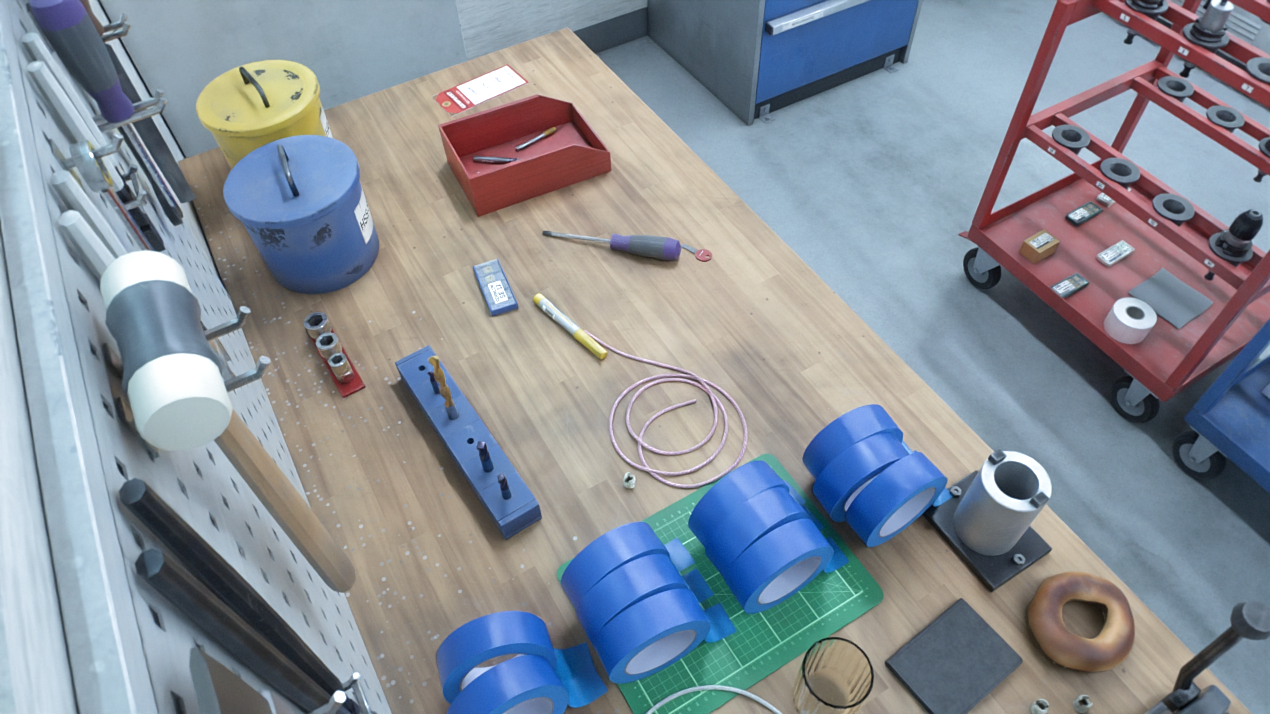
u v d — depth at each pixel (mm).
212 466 528
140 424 364
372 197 1333
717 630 891
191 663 287
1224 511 1940
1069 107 2018
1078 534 1915
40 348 349
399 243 1267
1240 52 1622
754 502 859
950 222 2550
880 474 870
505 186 1279
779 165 2730
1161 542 1897
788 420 1056
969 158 2731
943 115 2873
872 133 2821
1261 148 1904
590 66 1539
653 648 864
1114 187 1840
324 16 1566
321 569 588
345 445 1049
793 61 2753
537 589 928
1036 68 1844
